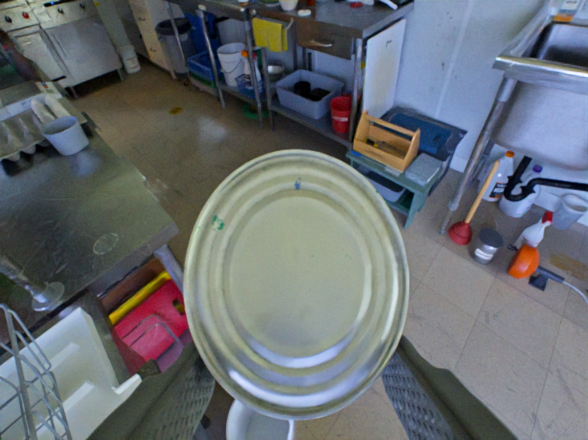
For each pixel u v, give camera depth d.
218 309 0.111
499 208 1.799
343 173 0.126
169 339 1.110
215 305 0.111
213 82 2.871
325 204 0.122
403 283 0.117
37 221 0.728
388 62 1.773
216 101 3.093
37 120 1.010
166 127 2.813
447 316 1.384
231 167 2.299
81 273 0.610
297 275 0.116
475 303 1.415
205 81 2.978
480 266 1.545
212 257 0.115
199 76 3.017
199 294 0.111
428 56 1.825
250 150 2.433
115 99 3.343
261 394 0.106
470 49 1.643
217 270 0.114
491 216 1.763
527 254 1.380
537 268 1.401
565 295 1.408
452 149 1.724
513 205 1.696
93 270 0.612
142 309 0.923
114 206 0.742
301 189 0.124
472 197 1.879
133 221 0.700
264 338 0.110
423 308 1.420
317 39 1.677
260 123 2.592
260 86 2.523
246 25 2.053
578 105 0.984
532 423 1.097
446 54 1.744
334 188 0.124
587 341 1.268
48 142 0.960
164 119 2.924
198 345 0.107
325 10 1.728
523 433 1.080
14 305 0.572
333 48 1.627
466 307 1.405
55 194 0.795
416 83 1.969
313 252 0.118
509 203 1.711
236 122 2.761
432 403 0.080
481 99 1.730
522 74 1.004
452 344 1.300
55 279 0.605
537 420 1.102
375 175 1.932
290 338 0.111
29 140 0.946
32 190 0.815
